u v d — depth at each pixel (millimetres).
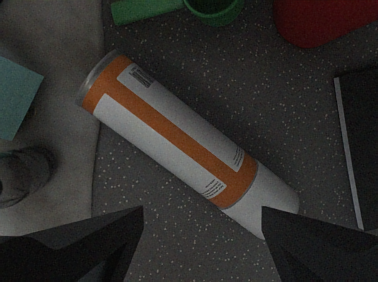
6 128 244
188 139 223
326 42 278
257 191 234
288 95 295
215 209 292
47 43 258
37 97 259
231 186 231
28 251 51
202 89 281
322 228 76
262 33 286
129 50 269
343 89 292
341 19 221
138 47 270
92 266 74
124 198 278
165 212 284
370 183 303
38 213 266
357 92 294
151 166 279
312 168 304
